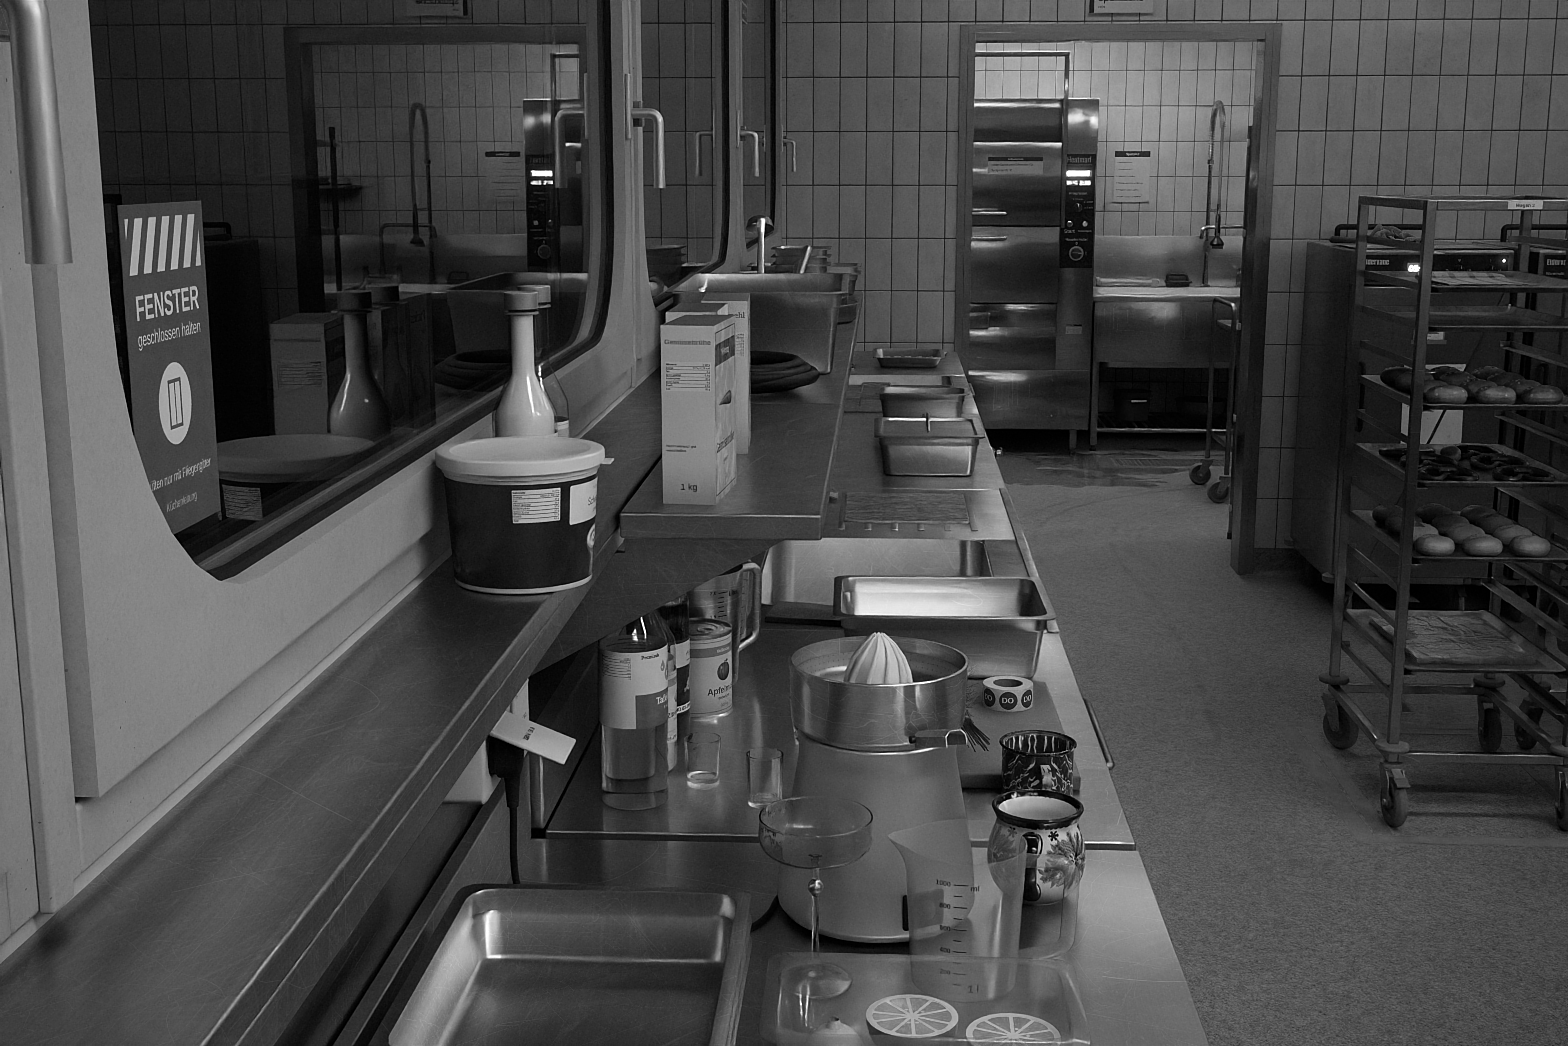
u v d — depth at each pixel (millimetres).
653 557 1992
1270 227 6947
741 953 1475
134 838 1009
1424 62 6802
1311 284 6782
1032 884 1772
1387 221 6925
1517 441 6314
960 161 6963
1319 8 6785
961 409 5073
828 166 7000
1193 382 10915
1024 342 10024
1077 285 9946
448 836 1695
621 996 1536
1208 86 10567
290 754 1158
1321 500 6590
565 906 1605
